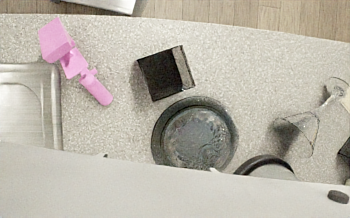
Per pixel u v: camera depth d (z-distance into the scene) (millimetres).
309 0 1484
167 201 54
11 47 440
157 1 1315
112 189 55
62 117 487
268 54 545
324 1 1506
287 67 561
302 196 66
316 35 1546
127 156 531
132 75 498
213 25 507
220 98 545
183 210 51
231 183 69
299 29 1512
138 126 522
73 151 506
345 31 1585
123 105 507
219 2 1380
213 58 522
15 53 443
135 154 534
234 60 532
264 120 578
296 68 567
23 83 456
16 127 630
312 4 1494
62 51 341
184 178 68
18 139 638
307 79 579
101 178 59
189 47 508
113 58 483
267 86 561
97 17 460
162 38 493
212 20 1395
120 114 509
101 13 1272
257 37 531
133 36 482
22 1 1177
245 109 562
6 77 447
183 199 56
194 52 512
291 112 589
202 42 511
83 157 71
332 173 661
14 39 438
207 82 531
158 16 1333
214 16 1392
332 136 632
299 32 1517
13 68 445
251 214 53
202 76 526
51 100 474
